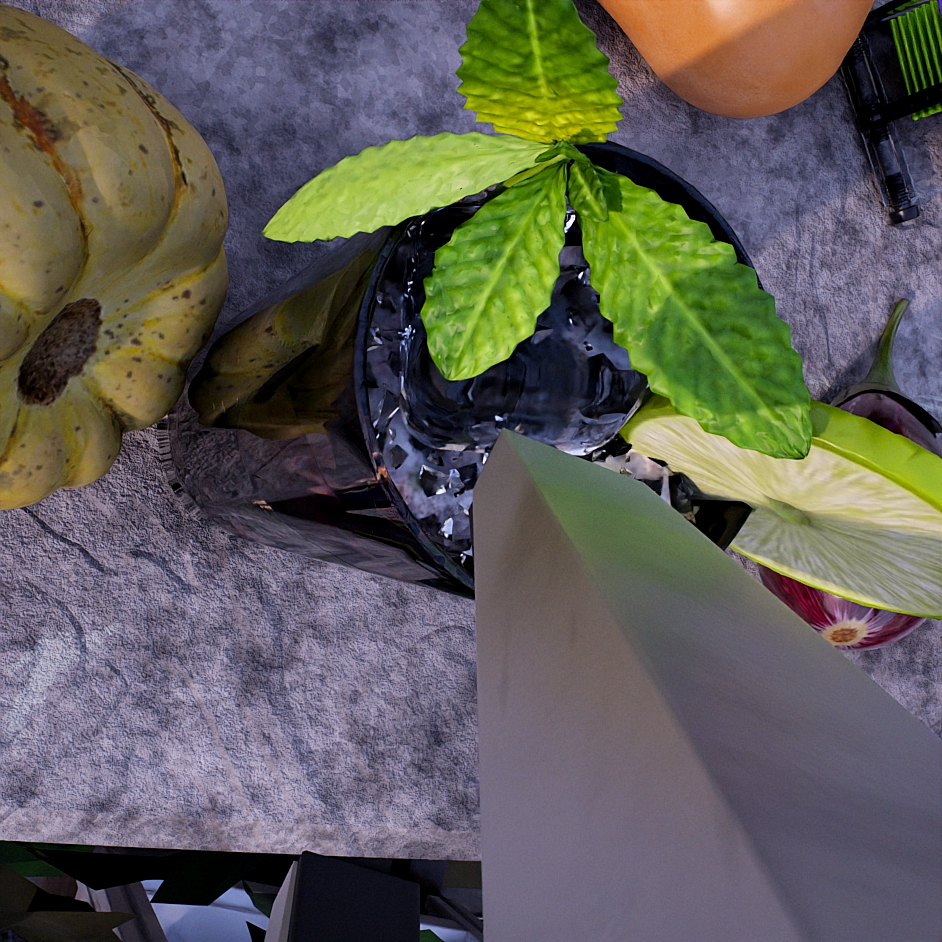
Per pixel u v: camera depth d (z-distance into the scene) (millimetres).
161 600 270
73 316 202
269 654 282
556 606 58
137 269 202
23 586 257
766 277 344
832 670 55
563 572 59
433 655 300
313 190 135
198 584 274
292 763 285
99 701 265
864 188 362
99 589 264
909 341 370
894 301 367
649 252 118
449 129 300
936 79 343
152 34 268
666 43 292
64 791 262
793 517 147
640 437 148
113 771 266
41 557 258
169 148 198
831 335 355
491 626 69
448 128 300
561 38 100
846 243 358
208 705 276
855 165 360
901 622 292
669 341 118
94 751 265
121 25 265
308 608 286
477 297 120
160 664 271
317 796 287
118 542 266
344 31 288
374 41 291
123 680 267
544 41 101
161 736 271
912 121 371
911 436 305
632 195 118
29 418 203
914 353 371
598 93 106
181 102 270
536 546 66
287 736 284
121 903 929
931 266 374
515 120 115
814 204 353
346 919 104
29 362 199
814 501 136
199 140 207
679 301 117
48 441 206
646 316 118
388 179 127
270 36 279
